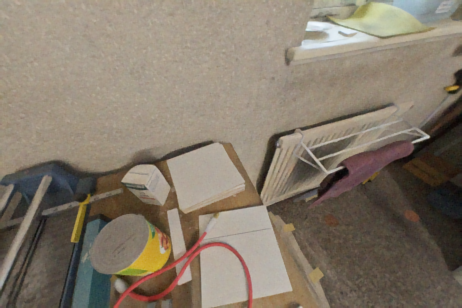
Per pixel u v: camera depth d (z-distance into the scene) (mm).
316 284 874
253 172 730
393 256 953
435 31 416
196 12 252
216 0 249
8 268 213
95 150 372
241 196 358
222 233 303
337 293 850
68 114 297
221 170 367
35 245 281
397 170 1354
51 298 233
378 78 530
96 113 312
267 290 247
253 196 358
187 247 297
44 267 258
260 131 526
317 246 995
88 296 215
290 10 294
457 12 483
